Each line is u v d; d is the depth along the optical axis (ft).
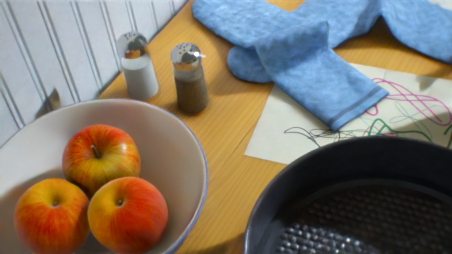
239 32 2.738
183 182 2.161
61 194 1.998
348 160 2.171
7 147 2.177
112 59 2.768
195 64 2.351
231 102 2.551
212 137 2.444
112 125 2.304
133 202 1.932
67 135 2.295
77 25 2.508
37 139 2.249
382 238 2.084
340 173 2.216
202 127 2.480
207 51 2.752
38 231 1.935
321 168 2.161
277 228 2.134
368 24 2.704
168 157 2.232
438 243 2.057
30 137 2.231
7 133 2.375
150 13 2.890
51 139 2.276
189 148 2.152
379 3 2.691
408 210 2.141
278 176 2.035
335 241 2.095
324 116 2.425
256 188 2.277
